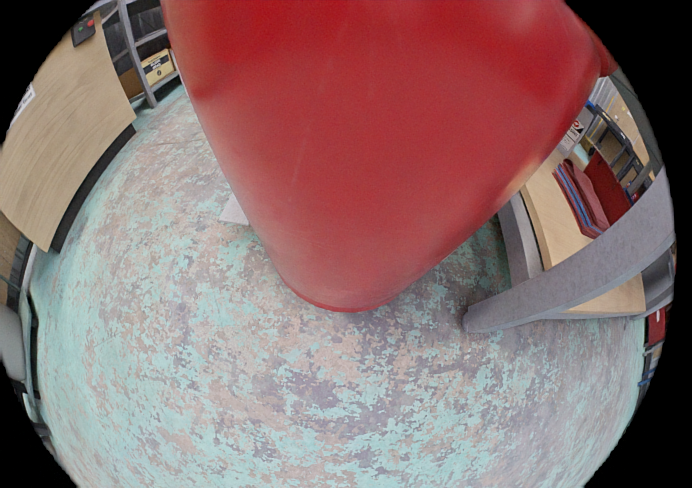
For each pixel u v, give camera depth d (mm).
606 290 81
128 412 225
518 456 188
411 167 70
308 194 98
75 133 298
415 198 86
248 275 386
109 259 382
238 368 311
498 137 51
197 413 263
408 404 291
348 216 106
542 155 60
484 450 224
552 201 251
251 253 405
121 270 372
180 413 257
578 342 300
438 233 116
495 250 427
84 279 347
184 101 782
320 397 298
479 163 64
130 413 226
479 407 275
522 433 221
